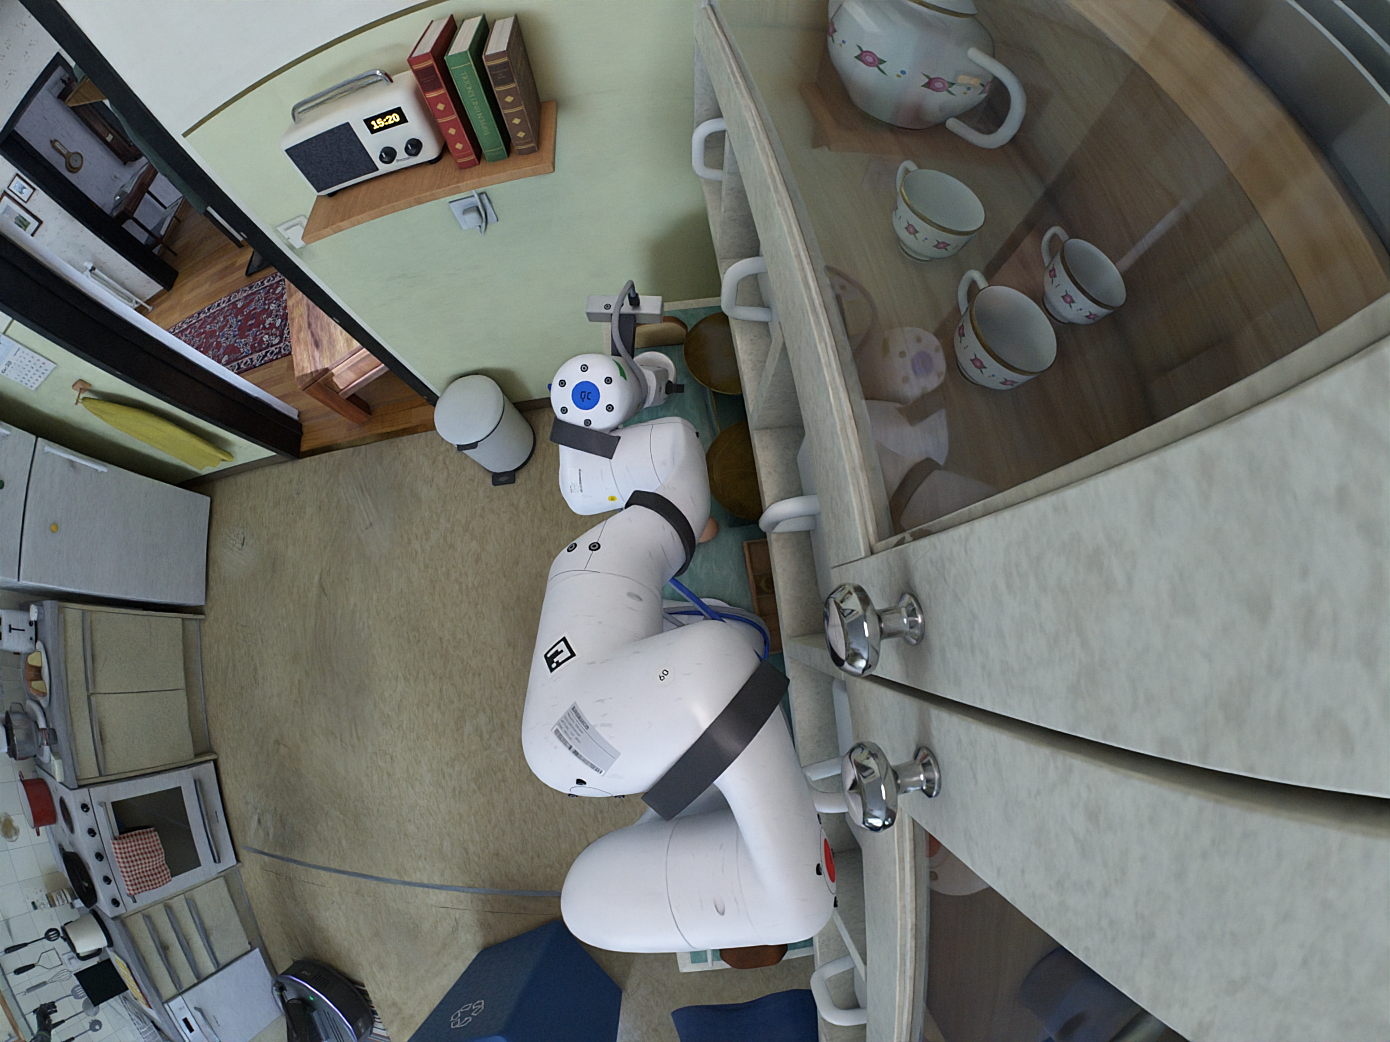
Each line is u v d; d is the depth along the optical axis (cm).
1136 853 5.5
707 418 86.6
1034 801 9.0
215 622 164.1
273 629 163.9
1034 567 9.3
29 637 67.6
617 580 29.7
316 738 155.1
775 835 19.3
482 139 54.1
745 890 19.5
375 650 162.8
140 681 117.5
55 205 79.8
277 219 67.1
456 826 149.6
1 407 53.8
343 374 152.0
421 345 125.6
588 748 21.6
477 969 120.4
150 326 95.0
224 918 112.0
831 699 40.1
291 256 78.3
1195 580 5.0
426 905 141.9
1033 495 9.6
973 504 12.3
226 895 120.7
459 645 163.4
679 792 20.5
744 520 80.8
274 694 158.3
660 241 102.5
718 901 20.0
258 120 44.5
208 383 123.6
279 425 166.3
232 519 173.9
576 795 23.8
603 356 40.2
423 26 42.0
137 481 126.1
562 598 28.9
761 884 19.3
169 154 38.5
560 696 23.3
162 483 141.0
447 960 136.4
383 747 155.2
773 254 27.6
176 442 122.9
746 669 22.8
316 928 135.6
